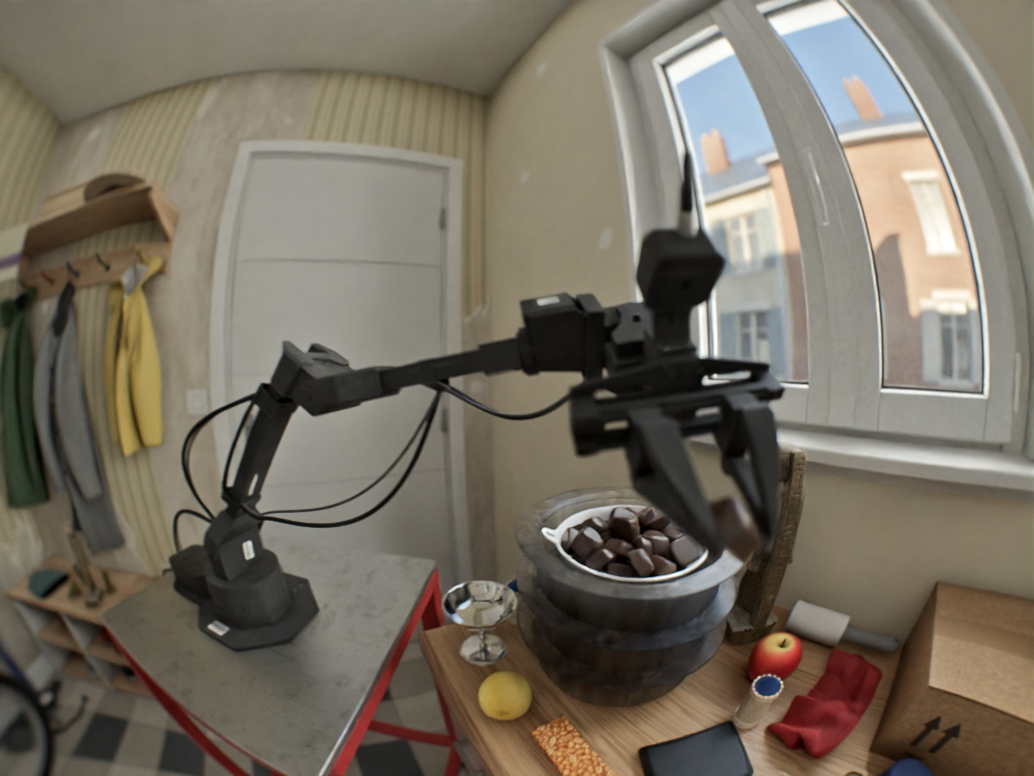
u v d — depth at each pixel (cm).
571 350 29.1
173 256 76.1
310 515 104.3
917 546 19.3
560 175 89.2
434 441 126.2
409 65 102.0
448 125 121.2
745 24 33.1
